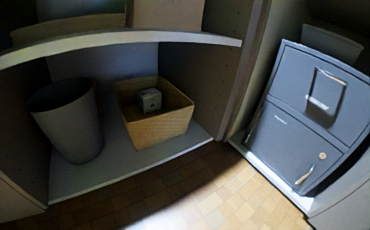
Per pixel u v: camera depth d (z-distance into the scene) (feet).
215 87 1.862
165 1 1.174
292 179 1.479
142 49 2.825
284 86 1.365
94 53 2.261
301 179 1.264
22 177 0.691
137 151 1.795
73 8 1.564
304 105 1.220
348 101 0.824
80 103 1.115
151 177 1.653
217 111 1.956
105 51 2.376
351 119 0.822
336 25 1.622
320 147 1.133
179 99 2.231
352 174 0.839
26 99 1.046
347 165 1.049
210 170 1.856
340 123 0.922
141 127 1.567
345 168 1.056
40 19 1.289
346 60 0.878
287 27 1.510
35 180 0.872
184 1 1.276
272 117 1.591
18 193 0.609
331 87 0.940
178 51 2.371
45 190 0.978
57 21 0.745
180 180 1.679
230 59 1.522
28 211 0.727
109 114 2.342
